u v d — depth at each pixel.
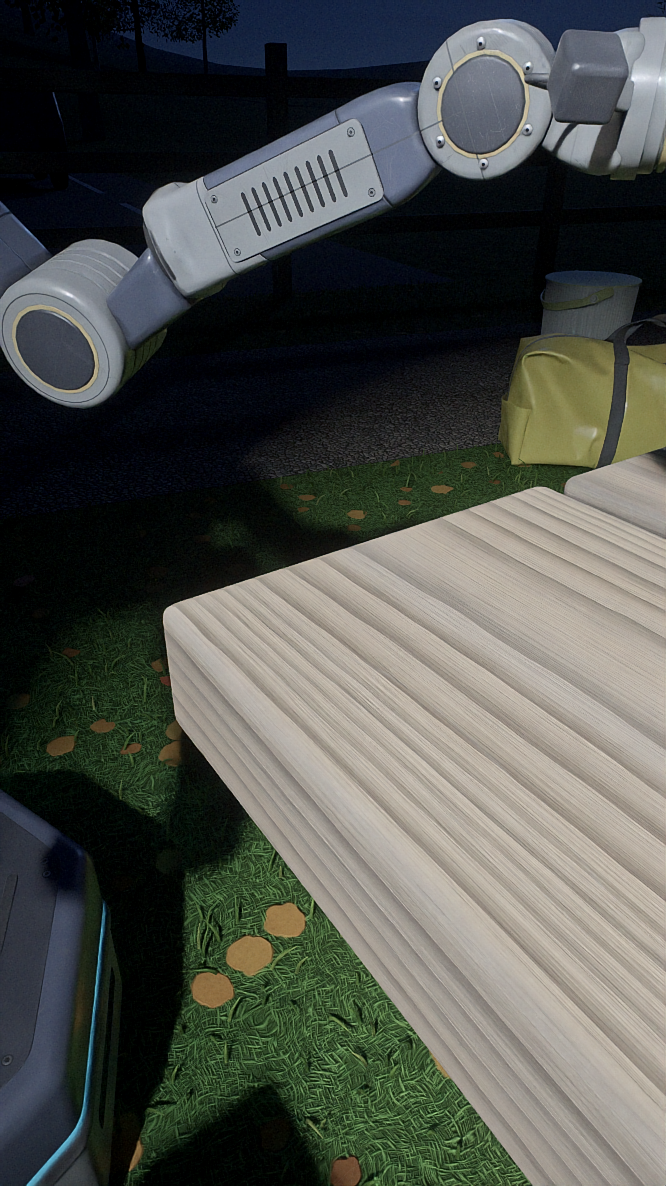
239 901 0.973
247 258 0.452
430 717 0.151
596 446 2.154
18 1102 0.549
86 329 0.496
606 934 0.111
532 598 0.190
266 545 1.800
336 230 0.432
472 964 0.111
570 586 0.195
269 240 0.441
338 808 0.134
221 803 1.113
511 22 0.362
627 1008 0.102
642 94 0.351
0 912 0.673
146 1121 0.760
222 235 0.447
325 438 2.418
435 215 4.593
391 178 0.405
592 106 0.297
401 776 0.138
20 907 0.679
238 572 1.690
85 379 0.518
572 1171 0.104
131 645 1.451
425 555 0.209
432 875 0.120
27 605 1.570
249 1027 0.838
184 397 2.777
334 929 0.940
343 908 0.144
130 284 0.480
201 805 1.091
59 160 3.747
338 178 0.412
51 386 0.532
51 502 1.997
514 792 0.134
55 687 1.341
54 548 1.782
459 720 0.151
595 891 0.117
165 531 1.827
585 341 2.117
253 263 0.455
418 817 0.129
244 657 0.168
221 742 0.176
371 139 0.397
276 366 3.142
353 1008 0.856
